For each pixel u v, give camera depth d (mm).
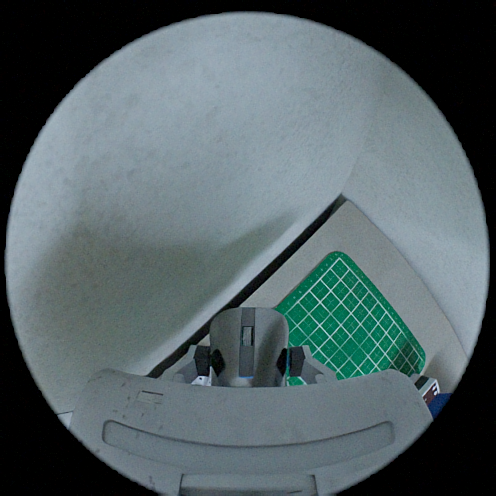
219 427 80
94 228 76
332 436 70
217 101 74
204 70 57
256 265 323
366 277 335
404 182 252
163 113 63
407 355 286
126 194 79
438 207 218
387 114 194
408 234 312
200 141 87
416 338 295
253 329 175
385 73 134
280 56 69
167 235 121
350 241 359
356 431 70
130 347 194
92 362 148
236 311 172
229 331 161
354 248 355
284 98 98
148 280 139
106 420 70
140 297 145
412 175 230
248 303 341
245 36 51
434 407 214
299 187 218
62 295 80
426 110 137
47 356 89
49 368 96
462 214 179
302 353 143
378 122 217
